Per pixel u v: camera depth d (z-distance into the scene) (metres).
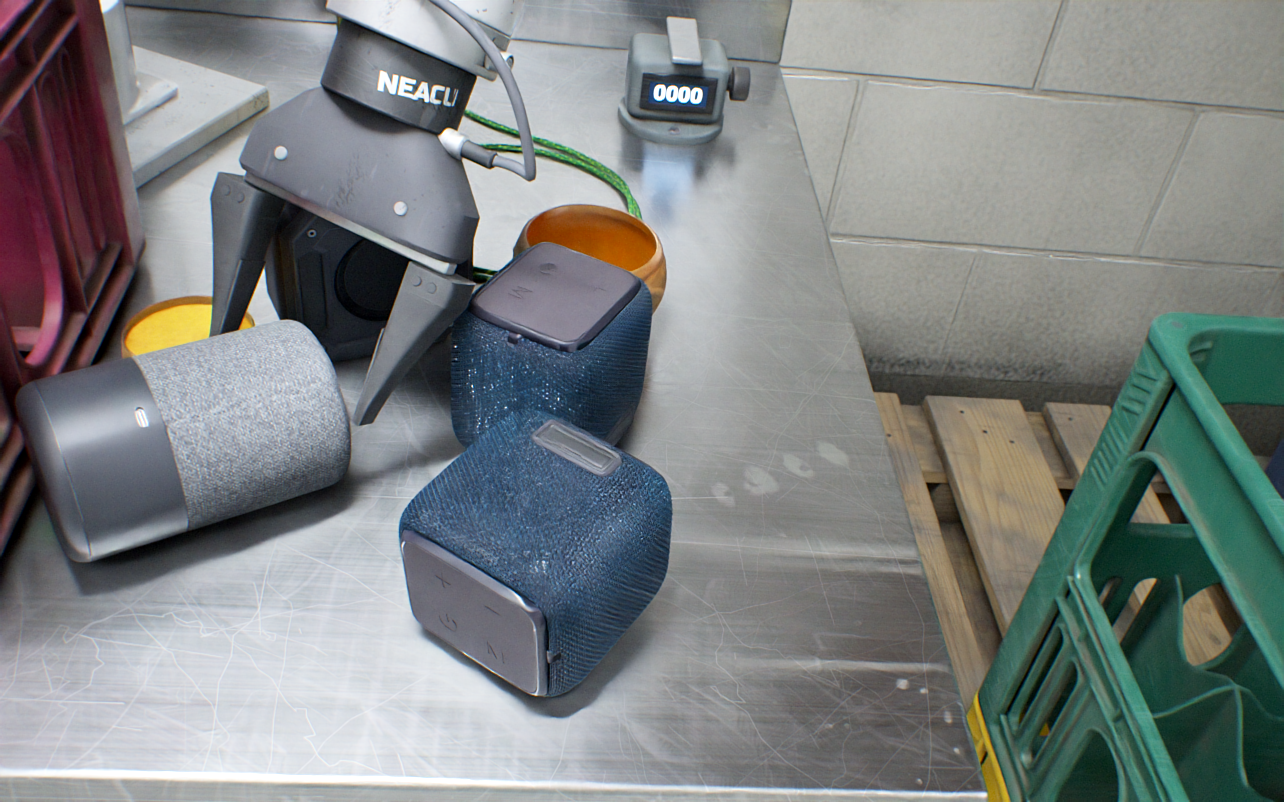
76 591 0.510
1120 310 1.767
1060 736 0.768
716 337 0.701
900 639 0.542
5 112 0.494
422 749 0.471
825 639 0.537
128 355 0.579
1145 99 1.548
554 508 0.467
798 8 1.447
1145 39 1.492
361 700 0.485
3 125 0.513
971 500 1.598
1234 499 0.604
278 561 0.535
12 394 0.528
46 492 0.485
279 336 0.529
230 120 0.813
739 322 0.715
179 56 0.892
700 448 0.625
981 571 1.521
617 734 0.487
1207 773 0.774
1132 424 0.690
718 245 0.777
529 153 0.506
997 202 1.637
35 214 0.553
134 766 0.452
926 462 1.681
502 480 0.475
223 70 0.883
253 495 0.520
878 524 0.597
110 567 0.522
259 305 0.675
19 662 0.481
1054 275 1.721
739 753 0.486
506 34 0.518
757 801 0.476
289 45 0.927
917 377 1.835
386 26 0.487
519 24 0.971
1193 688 0.794
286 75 0.888
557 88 0.922
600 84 0.936
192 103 0.811
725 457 0.622
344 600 0.523
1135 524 0.798
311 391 0.519
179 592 0.516
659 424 0.636
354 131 0.516
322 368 0.525
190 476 0.496
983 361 1.820
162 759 0.455
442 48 0.494
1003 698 0.852
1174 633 0.819
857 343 0.713
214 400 0.501
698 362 0.681
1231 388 0.710
